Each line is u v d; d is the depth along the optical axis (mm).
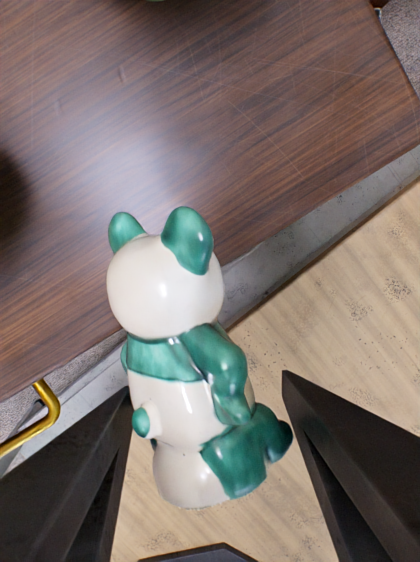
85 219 306
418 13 804
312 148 300
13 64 288
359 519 101
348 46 289
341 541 100
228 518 455
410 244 407
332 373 428
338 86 294
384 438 91
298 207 307
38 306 317
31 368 325
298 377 125
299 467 446
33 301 316
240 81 292
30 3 281
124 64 289
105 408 118
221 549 451
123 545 458
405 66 820
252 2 284
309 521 457
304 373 428
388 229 404
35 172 300
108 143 298
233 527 457
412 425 440
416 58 818
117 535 456
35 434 342
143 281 103
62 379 918
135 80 291
